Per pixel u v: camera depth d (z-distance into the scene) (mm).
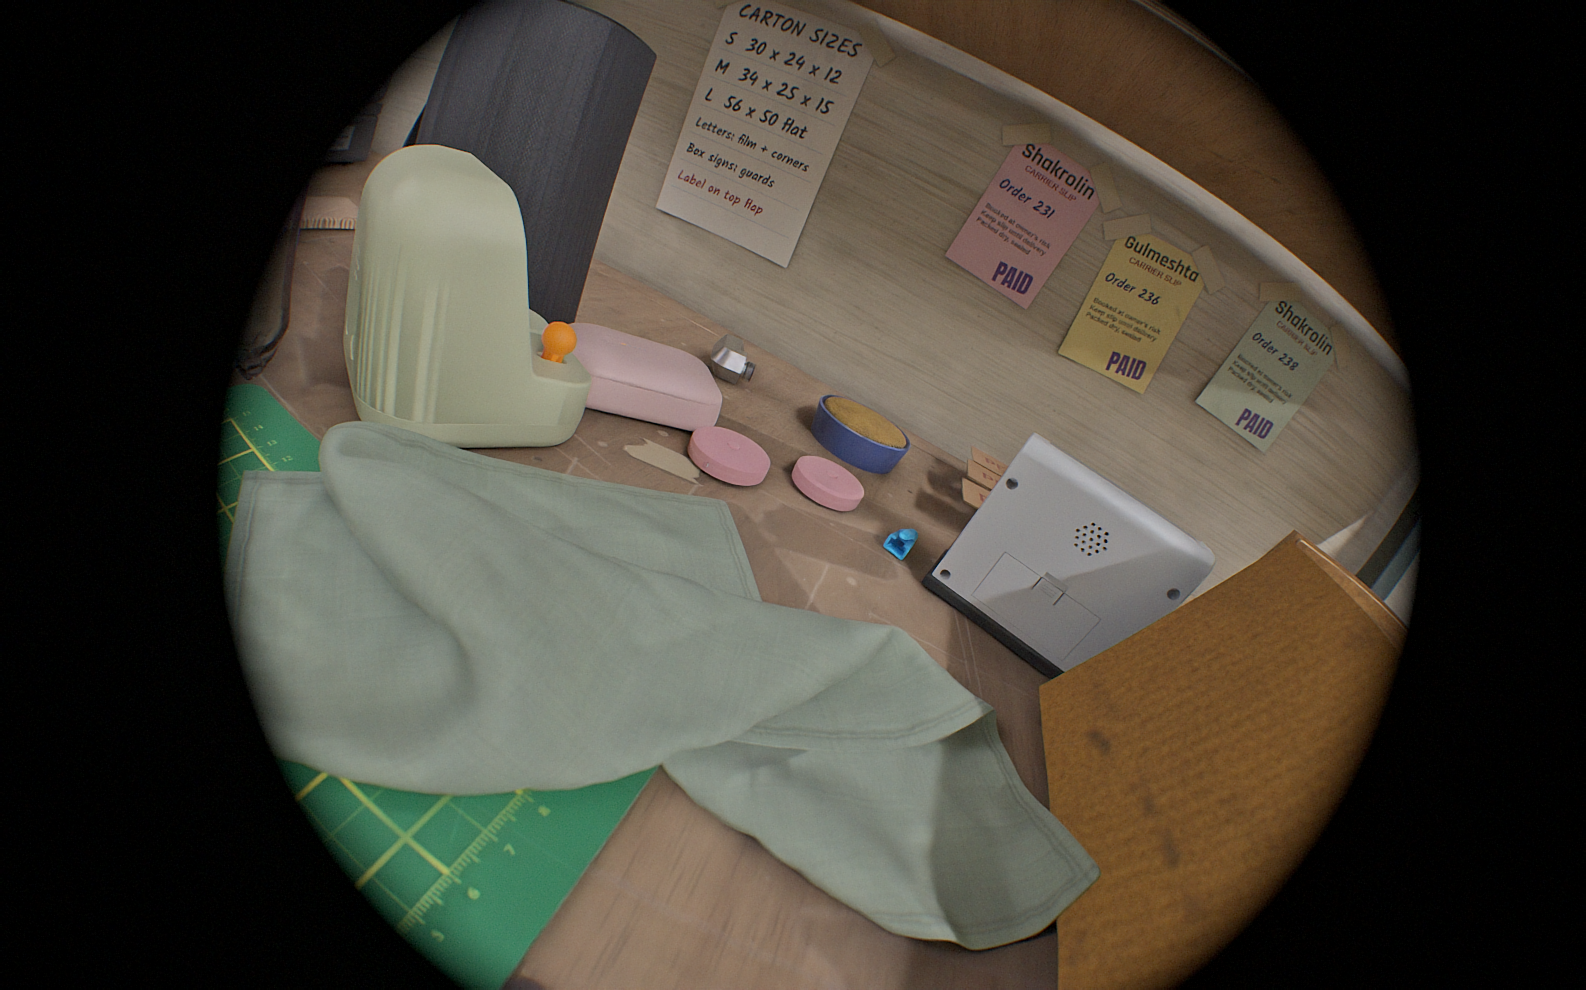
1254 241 446
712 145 533
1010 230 499
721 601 197
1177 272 475
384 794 106
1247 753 146
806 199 533
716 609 192
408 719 115
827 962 124
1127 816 161
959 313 542
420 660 134
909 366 575
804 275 565
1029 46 358
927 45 455
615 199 581
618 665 155
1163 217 462
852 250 544
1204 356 497
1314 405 483
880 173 510
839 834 143
